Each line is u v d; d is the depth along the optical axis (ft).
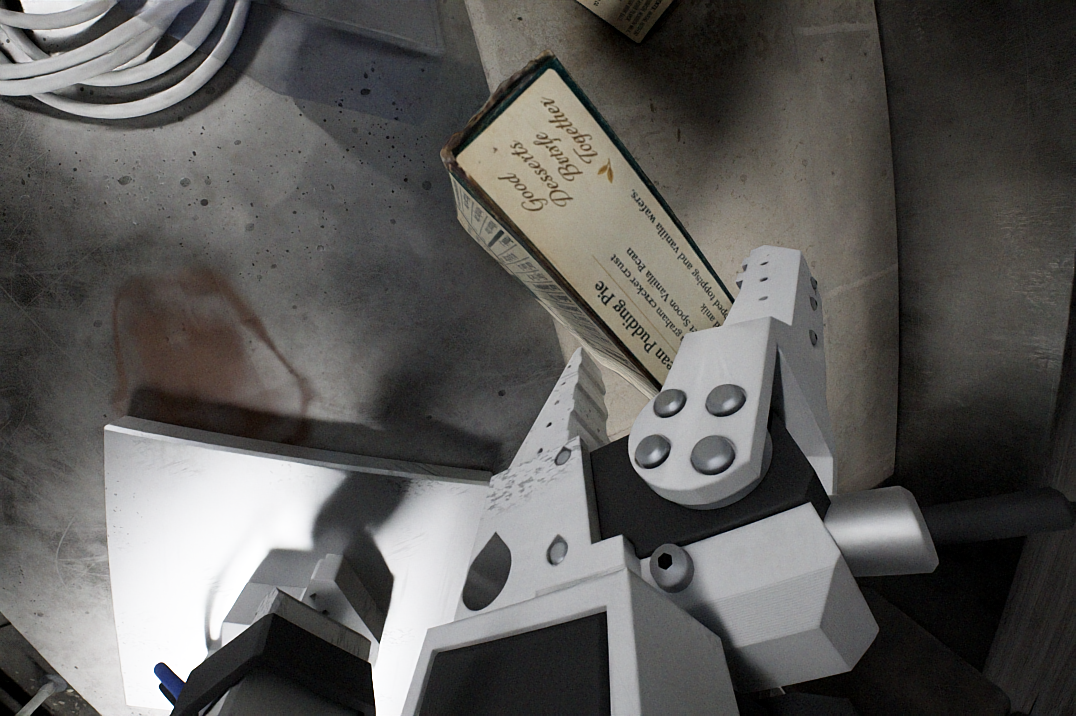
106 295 0.420
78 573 0.463
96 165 0.390
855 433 0.816
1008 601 0.673
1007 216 0.543
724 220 0.618
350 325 0.506
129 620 0.455
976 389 0.665
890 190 0.706
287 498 0.485
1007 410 0.617
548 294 0.340
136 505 0.434
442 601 0.577
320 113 0.448
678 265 0.285
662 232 0.277
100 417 0.441
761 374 0.172
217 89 0.412
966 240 0.616
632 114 0.544
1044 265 0.511
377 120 0.466
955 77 0.548
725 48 0.561
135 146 0.399
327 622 0.413
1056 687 0.620
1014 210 0.531
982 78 0.512
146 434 0.426
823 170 0.652
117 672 0.502
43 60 0.329
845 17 0.606
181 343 0.454
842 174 0.666
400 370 0.535
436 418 0.562
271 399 0.497
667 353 0.298
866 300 0.743
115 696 0.507
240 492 0.467
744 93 0.584
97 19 0.358
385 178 0.483
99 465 0.450
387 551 0.537
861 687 0.576
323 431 0.523
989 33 0.480
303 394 0.505
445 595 0.576
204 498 0.456
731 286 0.646
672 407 0.191
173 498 0.446
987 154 0.543
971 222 0.600
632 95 0.539
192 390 0.466
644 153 0.561
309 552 0.507
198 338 0.457
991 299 0.602
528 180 0.252
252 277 0.463
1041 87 0.446
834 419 0.785
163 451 0.433
